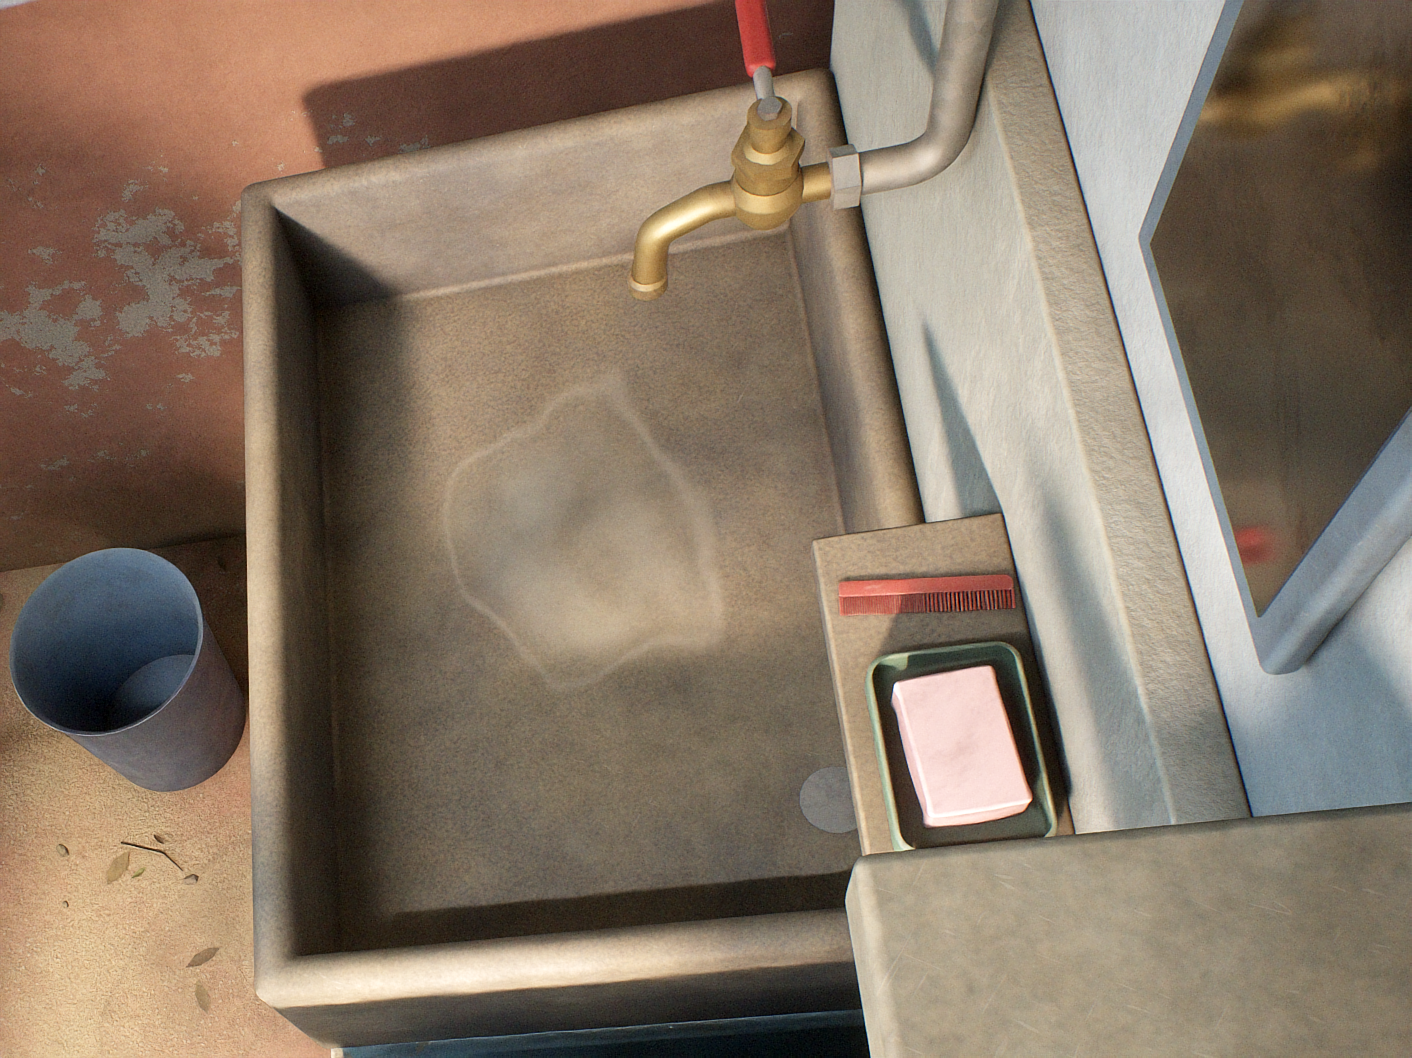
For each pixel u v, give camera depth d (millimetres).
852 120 1149
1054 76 762
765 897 1137
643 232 860
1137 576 667
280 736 1114
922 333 993
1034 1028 257
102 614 1994
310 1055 1873
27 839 2075
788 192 816
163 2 1320
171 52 1370
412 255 1357
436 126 1460
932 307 955
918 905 269
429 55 1380
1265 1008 250
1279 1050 247
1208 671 645
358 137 1470
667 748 1196
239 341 1756
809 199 829
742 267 1332
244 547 2154
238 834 2001
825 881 1130
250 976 1928
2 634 2203
